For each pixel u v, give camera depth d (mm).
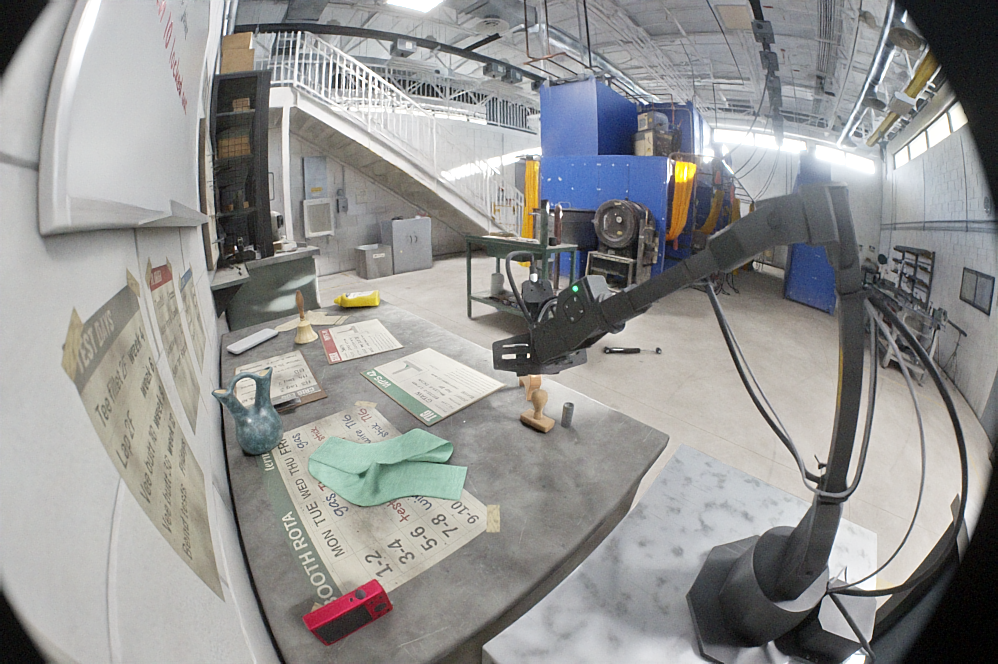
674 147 3716
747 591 195
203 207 965
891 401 1353
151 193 281
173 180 423
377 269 5322
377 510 436
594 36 6414
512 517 430
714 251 219
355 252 5495
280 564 325
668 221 4870
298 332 1002
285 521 393
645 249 3497
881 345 2068
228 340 1024
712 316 3579
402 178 5503
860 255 5778
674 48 5907
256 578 295
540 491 474
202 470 346
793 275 4379
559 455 547
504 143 7495
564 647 237
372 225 6097
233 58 1227
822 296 3929
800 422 1530
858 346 131
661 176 3529
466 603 307
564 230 3903
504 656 234
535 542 387
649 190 3720
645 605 266
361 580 326
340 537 384
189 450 312
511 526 415
